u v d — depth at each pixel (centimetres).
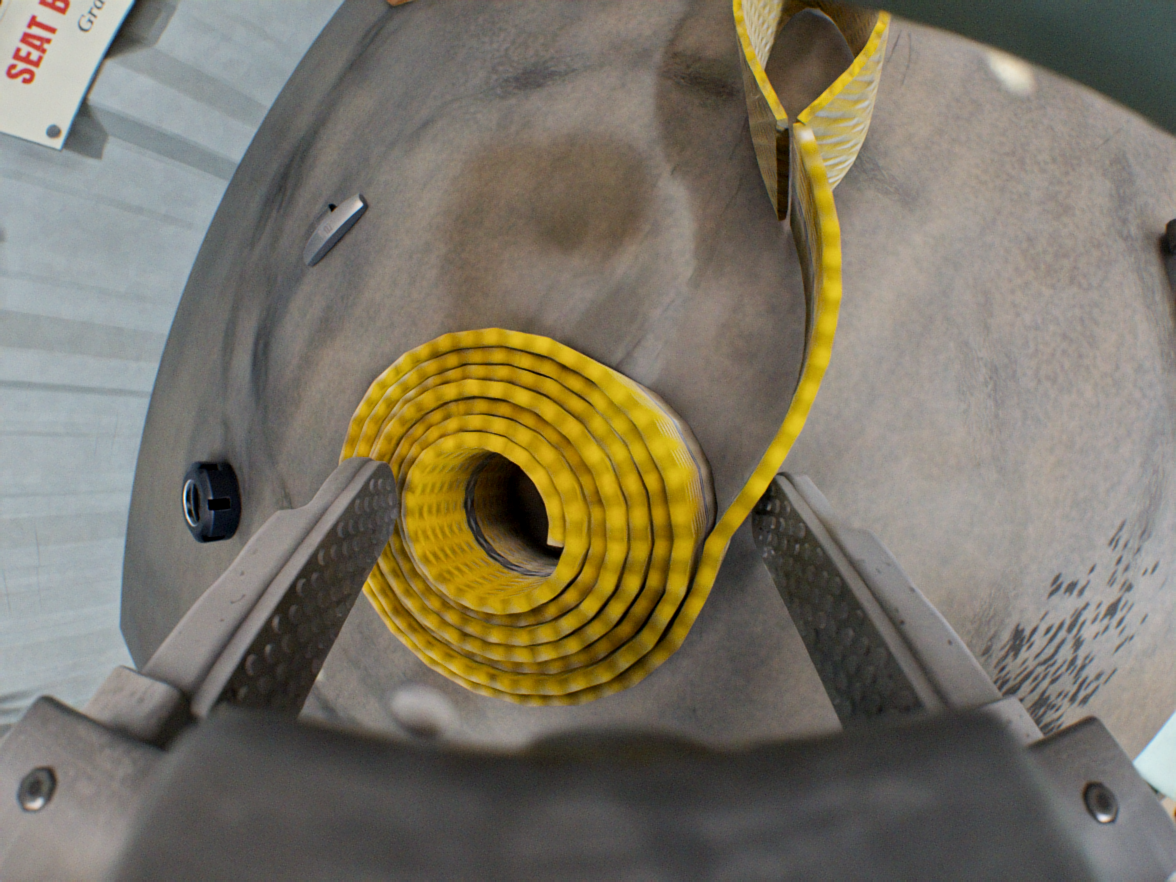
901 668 5.2
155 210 26.5
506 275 16.6
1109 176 8.1
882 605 6.3
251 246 24.2
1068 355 9.4
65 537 31.4
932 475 11.3
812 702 12.4
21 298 20.2
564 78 15.8
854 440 12.2
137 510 32.8
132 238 26.3
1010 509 10.2
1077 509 9.2
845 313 12.3
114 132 19.7
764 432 13.2
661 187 14.4
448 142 18.0
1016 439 10.2
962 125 10.3
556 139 15.9
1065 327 9.4
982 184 10.3
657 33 14.3
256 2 21.5
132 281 28.2
